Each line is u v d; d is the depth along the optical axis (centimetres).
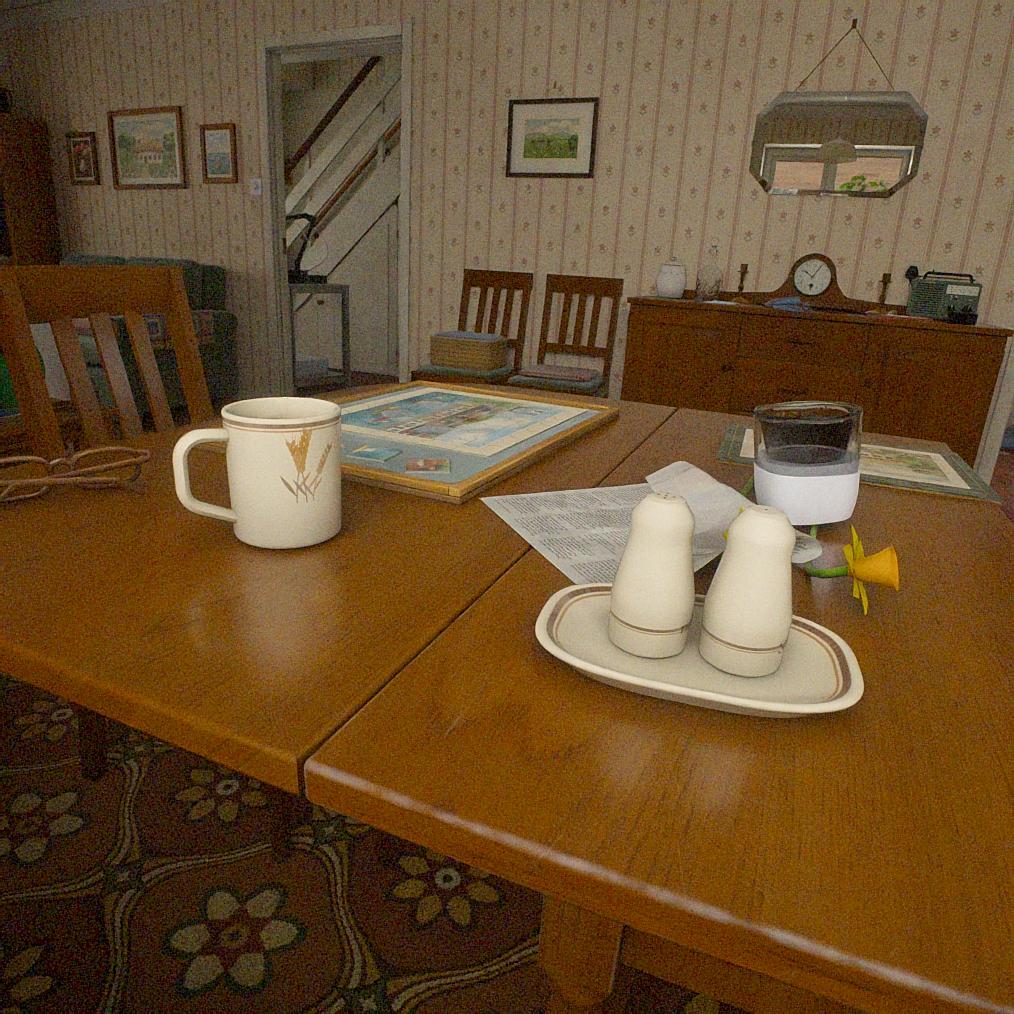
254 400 51.0
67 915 98.9
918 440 95.9
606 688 34.7
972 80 255.2
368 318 565.3
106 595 40.9
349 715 31.9
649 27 293.0
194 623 38.4
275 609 40.5
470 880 110.1
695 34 287.1
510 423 86.8
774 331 267.3
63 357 108.4
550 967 36.0
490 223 345.5
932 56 257.9
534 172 329.0
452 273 361.0
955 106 259.7
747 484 66.3
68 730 137.8
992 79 252.7
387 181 523.9
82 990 88.6
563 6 303.7
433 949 98.2
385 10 334.8
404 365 386.2
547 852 24.7
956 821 26.9
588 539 53.5
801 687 34.5
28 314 102.3
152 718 31.7
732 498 59.8
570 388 303.0
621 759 29.6
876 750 30.9
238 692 32.6
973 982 20.3
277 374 422.5
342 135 529.4
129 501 56.2
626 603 35.7
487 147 335.1
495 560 48.9
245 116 382.0
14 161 424.9
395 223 532.6
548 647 35.4
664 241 316.2
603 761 29.5
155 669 34.0
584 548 51.7
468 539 52.4
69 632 36.7
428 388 107.5
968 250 271.7
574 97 313.2
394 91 588.9
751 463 76.6
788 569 33.9
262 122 377.4
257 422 45.0
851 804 27.6
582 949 34.7
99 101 419.0
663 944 33.7
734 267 307.8
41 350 269.4
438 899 106.3
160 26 386.8
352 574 45.5
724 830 26.0
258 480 46.4
